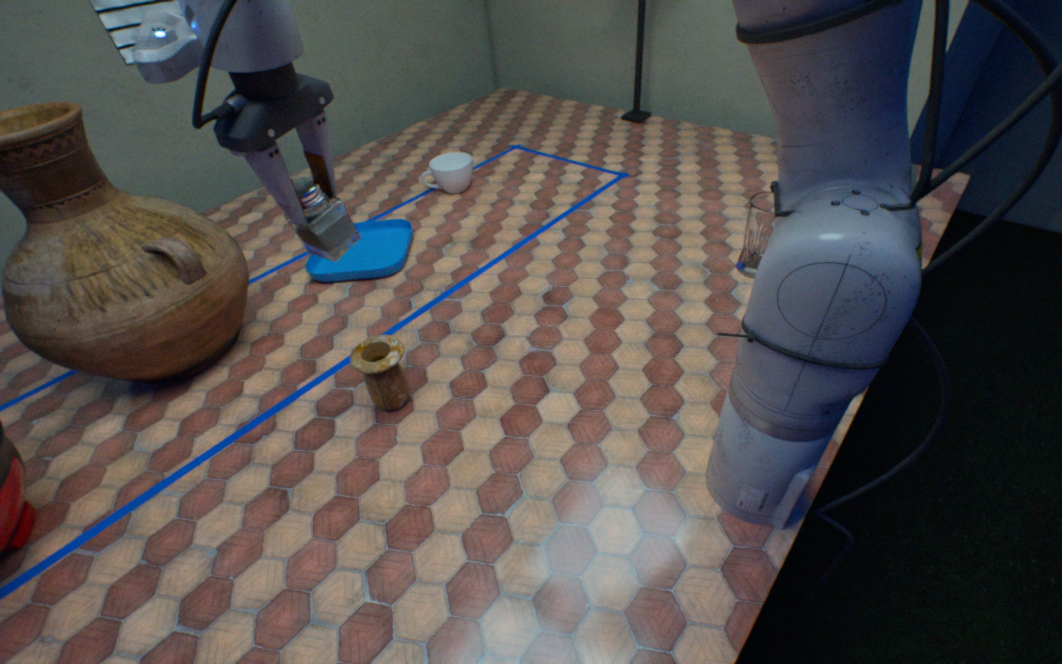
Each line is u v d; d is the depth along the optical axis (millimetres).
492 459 572
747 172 1057
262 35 356
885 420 1464
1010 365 1580
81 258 566
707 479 522
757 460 428
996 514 1235
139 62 334
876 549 1195
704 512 505
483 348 713
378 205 1077
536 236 930
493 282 831
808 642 1064
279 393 678
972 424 1431
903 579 1141
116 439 639
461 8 1537
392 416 632
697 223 920
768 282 322
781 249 309
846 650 1048
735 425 431
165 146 1119
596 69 1458
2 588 503
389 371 600
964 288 1870
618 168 1121
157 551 520
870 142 303
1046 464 1322
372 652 434
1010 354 1614
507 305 782
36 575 511
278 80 392
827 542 1216
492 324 751
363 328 768
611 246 885
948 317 1762
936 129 262
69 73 960
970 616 1077
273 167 427
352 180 1187
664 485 531
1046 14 1777
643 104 1419
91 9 948
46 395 711
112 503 568
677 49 1269
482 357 699
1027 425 1414
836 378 340
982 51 1592
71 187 561
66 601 488
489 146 1278
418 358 708
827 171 327
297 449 605
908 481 1317
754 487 453
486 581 471
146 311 590
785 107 306
